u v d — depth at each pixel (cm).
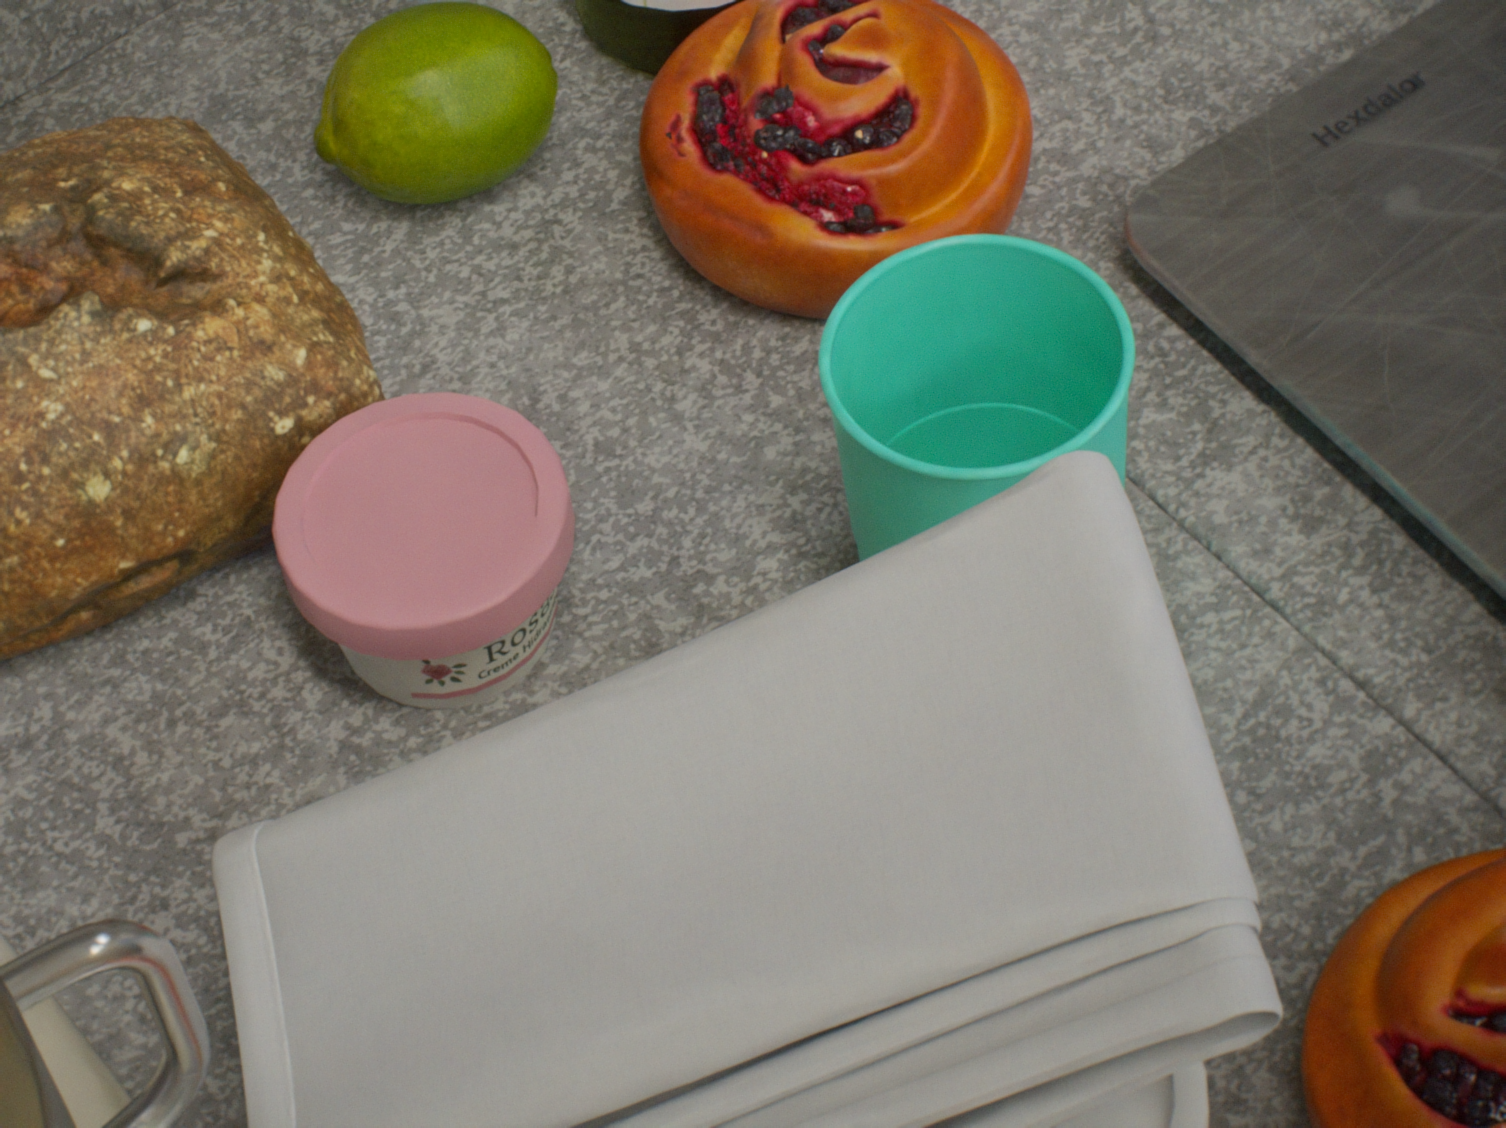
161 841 93.8
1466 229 98.9
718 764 80.2
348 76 103.7
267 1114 82.0
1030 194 104.2
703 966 77.9
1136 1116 79.9
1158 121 105.3
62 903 92.9
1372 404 95.5
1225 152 101.8
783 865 78.5
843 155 99.6
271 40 112.2
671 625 96.1
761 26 103.4
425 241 106.0
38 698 97.2
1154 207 100.9
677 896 79.5
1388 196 100.0
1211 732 91.8
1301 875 88.7
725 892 78.9
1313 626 93.4
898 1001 76.4
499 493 93.6
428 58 102.9
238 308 96.2
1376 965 82.8
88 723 96.5
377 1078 81.1
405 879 82.9
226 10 113.3
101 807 94.7
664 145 102.1
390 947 82.7
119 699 96.9
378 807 83.8
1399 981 80.7
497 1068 79.5
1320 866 88.8
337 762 94.7
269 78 111.1
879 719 78.8
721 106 101.8
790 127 99.7
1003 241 90.0
